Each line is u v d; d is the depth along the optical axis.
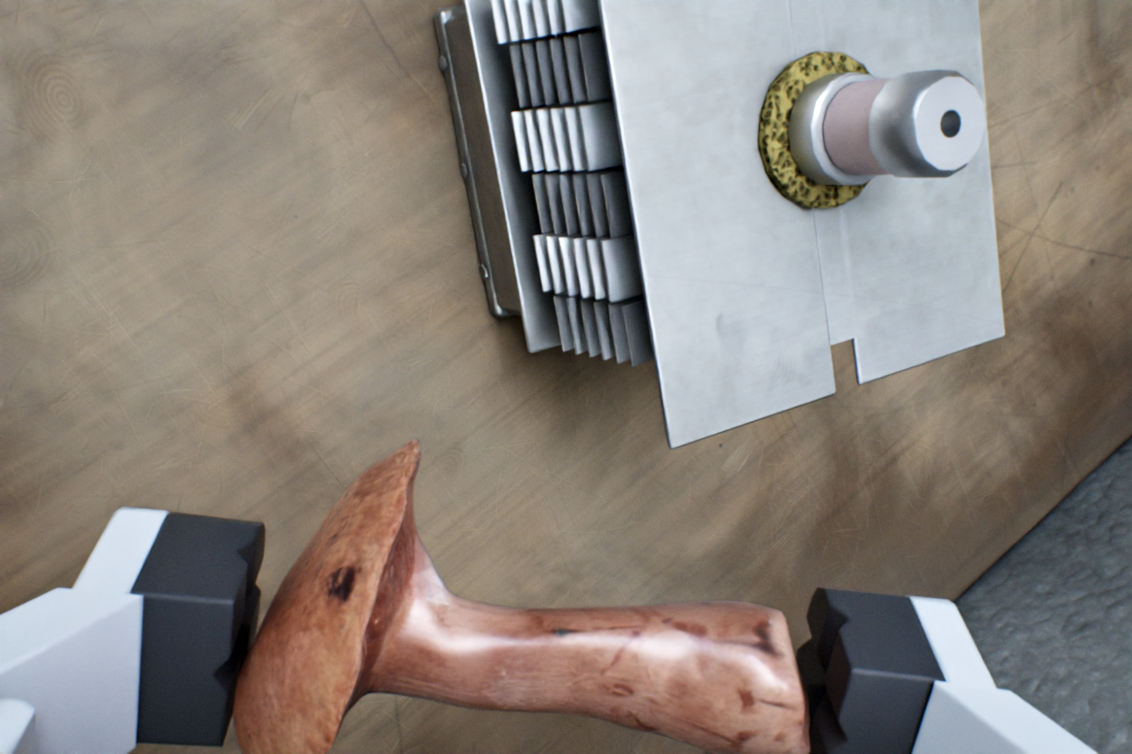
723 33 0.231
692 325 0.235
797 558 0.354
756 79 0.235
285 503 0.283
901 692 0.140
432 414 0.297
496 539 0.309
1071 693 0.343
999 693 0.138
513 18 0.251
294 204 0.276
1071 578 0.377
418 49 0.285
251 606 0.150
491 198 0.285
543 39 0.273
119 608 0.129
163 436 0.269
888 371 0.259
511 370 0.305
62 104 0.253
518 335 0.305
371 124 0.282
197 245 0.267
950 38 0.256
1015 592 0.382
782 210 0.242
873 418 0.361
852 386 0.356
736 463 0.340
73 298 0.258
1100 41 0.383
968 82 0.218
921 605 0.151
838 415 0.355
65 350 0.258
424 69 0.286
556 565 0.318
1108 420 0.406
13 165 0.250
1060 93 0.379
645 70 0.224
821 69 0.238
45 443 0.259
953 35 0.256
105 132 0.257
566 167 0.249
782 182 0.238
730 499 0.341
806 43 0.240
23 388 0.256
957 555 0.383
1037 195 0.380
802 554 0.355
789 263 0.244
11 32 0.248
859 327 0.254
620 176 0.240
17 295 0.253
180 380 0.269
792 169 0.238
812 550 0.357
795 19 0.238
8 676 0.119
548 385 0.311
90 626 0.126
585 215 0.249
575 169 0.245
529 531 0.313
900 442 0.367
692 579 0.338
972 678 0.140
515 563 0.312
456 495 0.302
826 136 0.230
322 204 0.279
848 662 0.140
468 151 0.289
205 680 0.137
